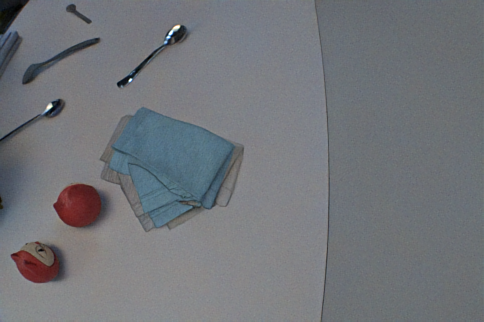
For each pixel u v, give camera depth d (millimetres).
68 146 422
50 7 577
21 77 485
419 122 175
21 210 382
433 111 156
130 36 508
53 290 339
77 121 438
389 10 212
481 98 105
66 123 438
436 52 146
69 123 438
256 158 412
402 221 188
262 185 398
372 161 257
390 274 190
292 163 409
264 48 489
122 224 378
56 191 394
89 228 375
